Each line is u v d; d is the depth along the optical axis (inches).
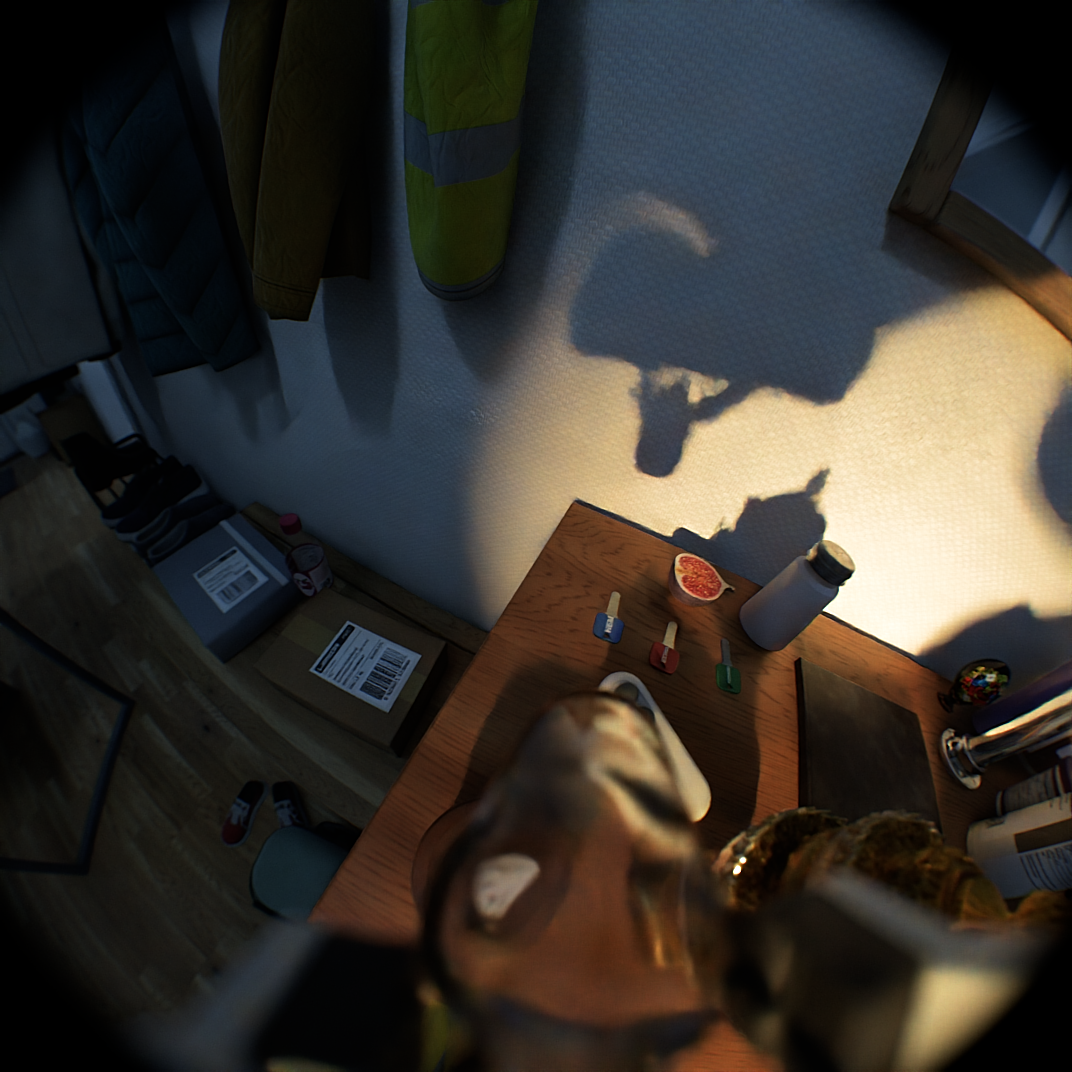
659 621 11.15
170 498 29.70
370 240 10.87
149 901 15.57
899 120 3.50
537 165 7.81
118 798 20.13
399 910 4.75
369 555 27.13
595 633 10.27
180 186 7.90
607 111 6.19
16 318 11.19
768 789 7.50
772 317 8.26
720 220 7.19
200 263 10.55
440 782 6.71
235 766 26.91
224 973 14.20
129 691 27.51
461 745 7.40
